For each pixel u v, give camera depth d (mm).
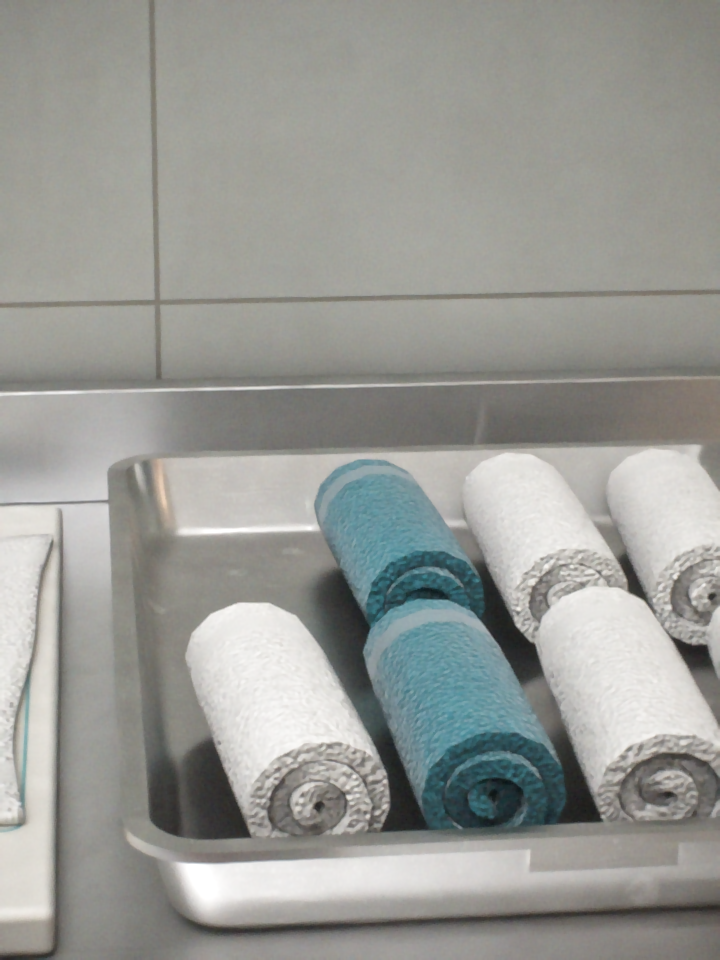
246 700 819
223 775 868
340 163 1147
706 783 802
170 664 968
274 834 781
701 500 1018
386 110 1141
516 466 1061
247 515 1119
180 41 1118
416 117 1144
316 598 1042
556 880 759
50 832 788
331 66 1131
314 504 1077
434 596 964
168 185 1140
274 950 749
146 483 1107
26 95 1118
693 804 797
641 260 1181
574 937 759
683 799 796
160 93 1125
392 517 993
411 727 816
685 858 760
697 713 810
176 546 1105
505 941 756
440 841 737
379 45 1130
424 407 1174
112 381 1165
